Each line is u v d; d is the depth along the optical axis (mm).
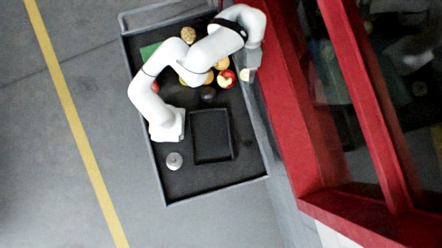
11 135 2116
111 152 2112
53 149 2109
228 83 1239
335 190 1091
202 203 2082
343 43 701
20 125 2125
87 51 2189
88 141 2119
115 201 2076
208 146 1280
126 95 2157
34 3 2224
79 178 2090
